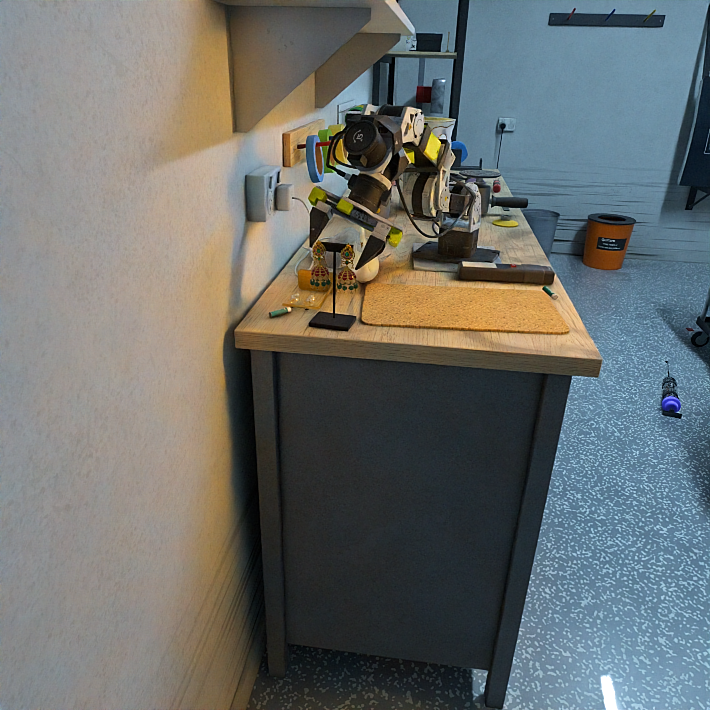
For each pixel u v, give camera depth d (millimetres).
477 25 4154
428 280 1260
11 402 495
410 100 4417
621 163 4411
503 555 1180
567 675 1431
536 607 1610
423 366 1025
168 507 838
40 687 569
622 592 1665
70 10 531
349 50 1540
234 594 1208
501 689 1321
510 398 1029
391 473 1130
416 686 1395
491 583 1215
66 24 527
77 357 586
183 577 918
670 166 4375
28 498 528
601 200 4540
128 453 707
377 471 1133
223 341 1015
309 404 1088
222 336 1007
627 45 4087
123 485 701
